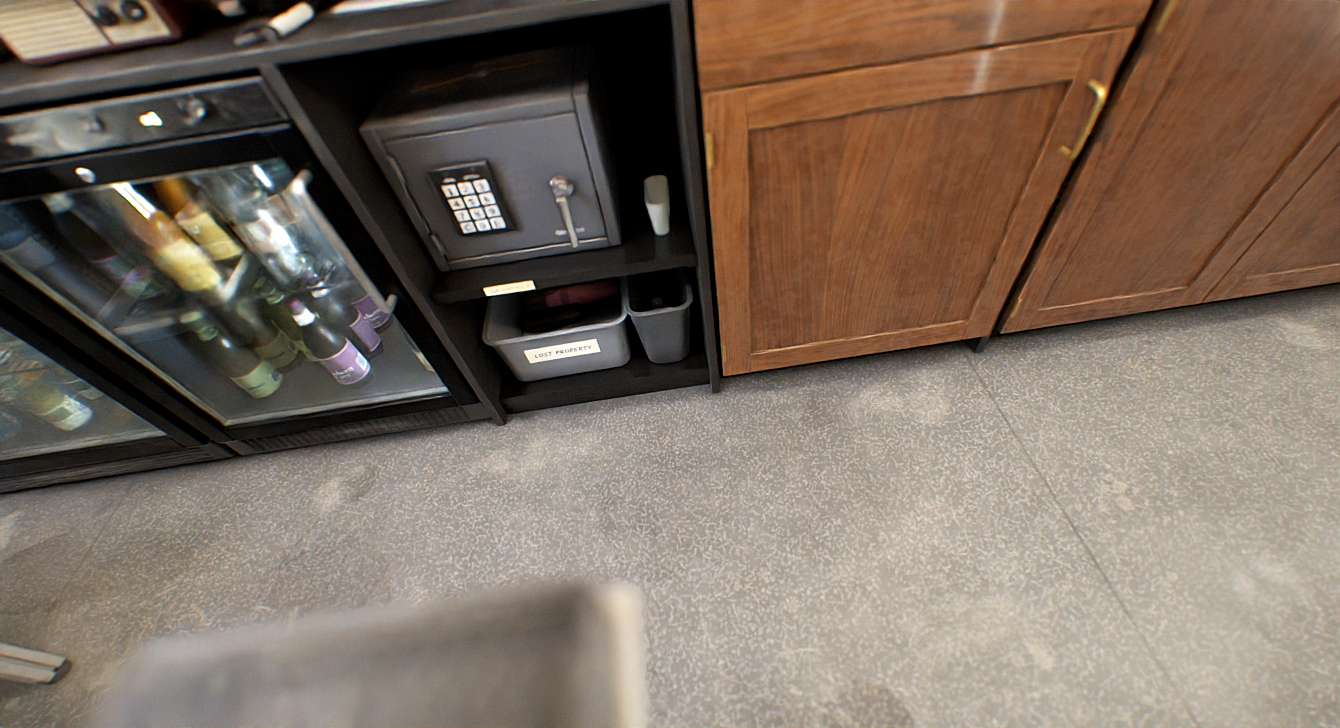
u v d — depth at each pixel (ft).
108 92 2.247
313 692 0.678
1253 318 4.015
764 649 2.900
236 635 0.729
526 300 4.489
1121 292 3.665
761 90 2.349
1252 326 3.967
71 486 4.150
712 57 2.225
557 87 2.686
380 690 0.671
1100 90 2.434
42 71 2.209
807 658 2.850
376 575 3.410
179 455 3.989
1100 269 3.471
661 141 4.111
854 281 3.308
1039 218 3.066
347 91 2.628
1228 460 3.318
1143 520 3.135
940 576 3.050
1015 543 3.126
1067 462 3.420
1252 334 3.920
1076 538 3.108
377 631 0.719
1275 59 2.530
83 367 3.192
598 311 4.525
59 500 4.072
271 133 2.319
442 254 3.145
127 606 3.450
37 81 2.119
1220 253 3.451
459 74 2.955
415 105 2.727
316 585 3.409
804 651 2.873
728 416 3.932
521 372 3.987
